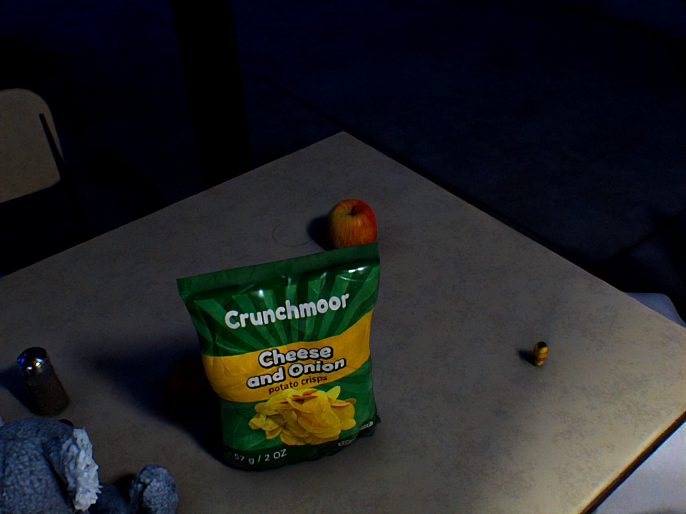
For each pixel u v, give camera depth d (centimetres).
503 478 75.0
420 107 300.9
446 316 94.5
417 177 121.5
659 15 351.2
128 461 78.2
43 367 79.8
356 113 298.6
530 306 95.5
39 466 57.5
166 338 93.0
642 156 264.2
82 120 301.8
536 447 77.9
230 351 65.8
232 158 169.6
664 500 131.1
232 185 121.5
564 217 235.8
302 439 73.4
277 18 388.8
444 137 280.2
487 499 73.1
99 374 88.4
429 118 293.0
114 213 246.4
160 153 277.8
